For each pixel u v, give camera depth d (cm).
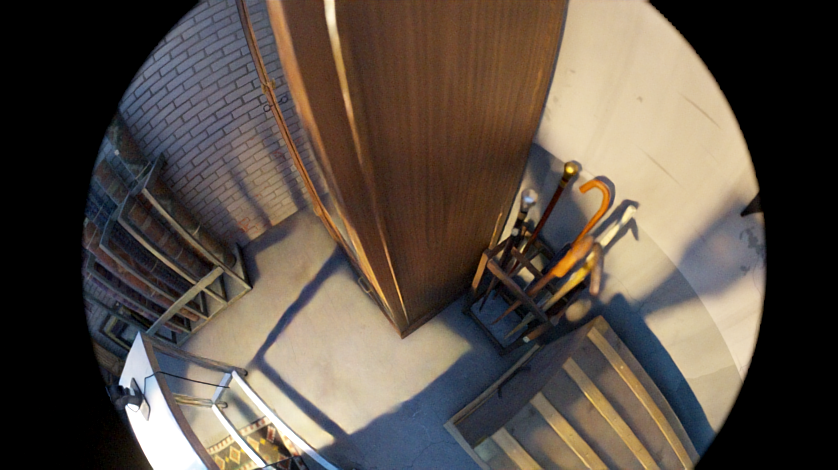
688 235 35.2
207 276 105.6
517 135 56.5
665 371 53.4
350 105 26.9
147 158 61.2
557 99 49.3
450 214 65.2
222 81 74.1
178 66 48.0
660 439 33.8
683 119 23.9
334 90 24.2
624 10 17.8
